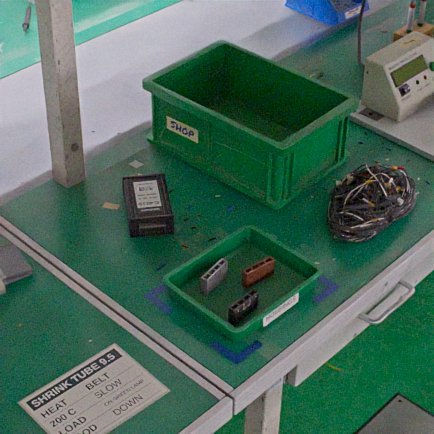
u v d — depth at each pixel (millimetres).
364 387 2211
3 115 1644
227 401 1134
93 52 1831
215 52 1605
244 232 1352
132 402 1129
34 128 1611
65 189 1471
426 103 1670
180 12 1978
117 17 1954
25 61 1799
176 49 1845
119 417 1110
